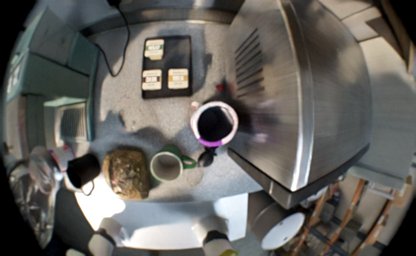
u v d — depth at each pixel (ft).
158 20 1.107
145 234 1.483
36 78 0.221
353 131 0.551
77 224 2.979
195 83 1.260
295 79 0.419
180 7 0.967
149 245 1.498
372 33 0.492
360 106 0.585
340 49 0.496
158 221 1.529
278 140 0.544
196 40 1.232
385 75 0.511
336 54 0.477
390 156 0.469
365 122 0.640
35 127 0.256
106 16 0.788
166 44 1.161
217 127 1.265
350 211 1.914
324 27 0.455
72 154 0.938
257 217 3.059
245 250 5.195
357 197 1.856
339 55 0.488
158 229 1.531
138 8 0.868
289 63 0.436
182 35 1.117
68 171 0.691
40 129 0.307
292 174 0.442
